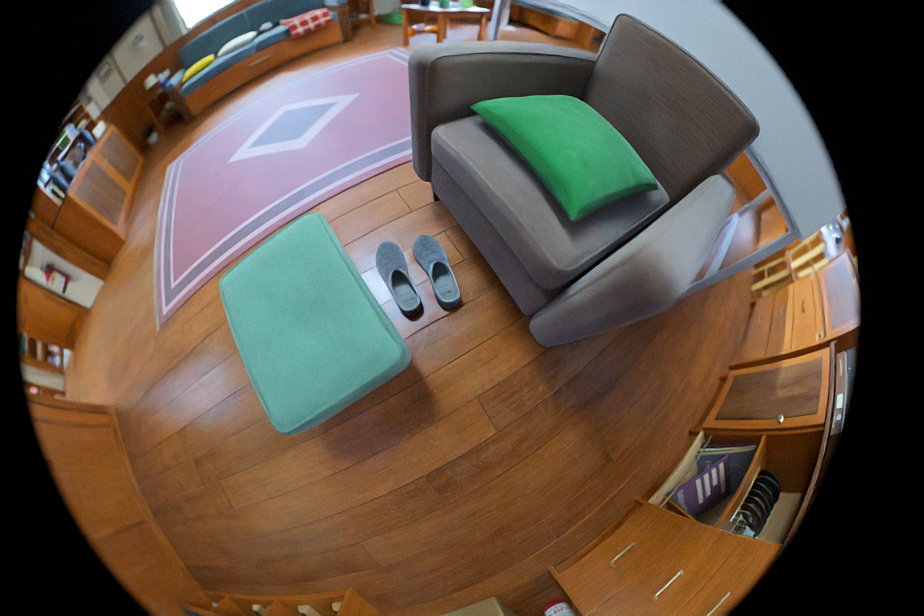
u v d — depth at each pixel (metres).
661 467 0.686
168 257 0.842
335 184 0.944
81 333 0.645
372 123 1.060
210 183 0.964
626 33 0.273
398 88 1.169
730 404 0.568
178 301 0.788
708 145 0.320
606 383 0.781
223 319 0.785
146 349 0.718
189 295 0.798
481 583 0.569
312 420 0.439
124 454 0.508
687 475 0.581
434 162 0.649
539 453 0.717
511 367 0.788
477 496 0.676
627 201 0.474
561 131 0.384
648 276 0.254
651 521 0.466
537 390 0.771
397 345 0.476
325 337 0.463
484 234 0.642
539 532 0.635
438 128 0.518
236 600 0.363
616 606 0.229
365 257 0.865
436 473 0.695
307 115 1.094
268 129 1.071
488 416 0.748
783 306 0.524
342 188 0.939
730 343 0.842
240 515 0.585
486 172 0.476
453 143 0.502
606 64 0.424
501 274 0.678
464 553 0.613
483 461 0.709
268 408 0.425
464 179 0.522
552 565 0.586
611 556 0.446
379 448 0.709
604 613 0.229
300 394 0.429
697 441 0.620
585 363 0.798
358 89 1.169
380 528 0.632
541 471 0.700
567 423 0.744
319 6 1.139
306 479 0.663
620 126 0.557
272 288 0.479
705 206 0.277
